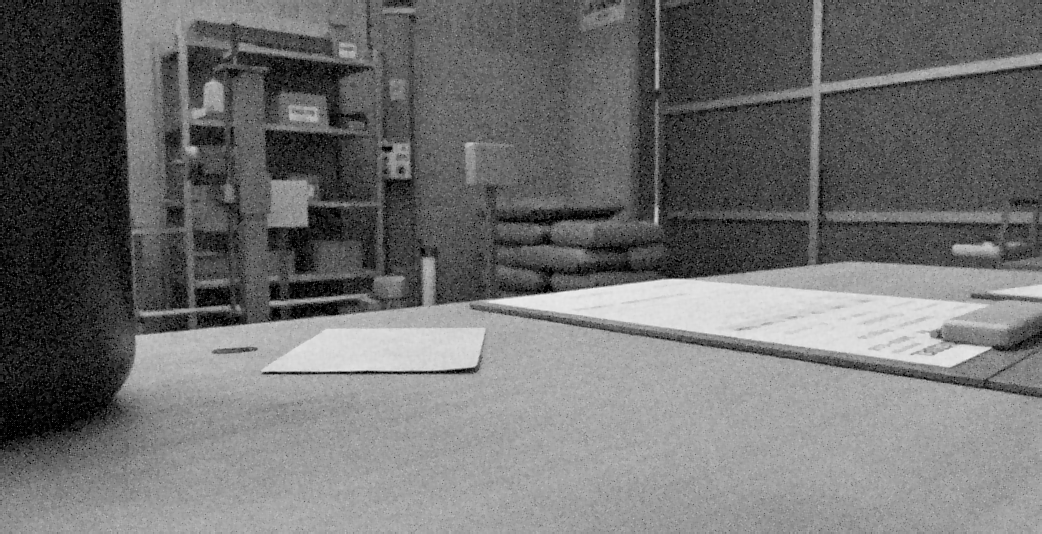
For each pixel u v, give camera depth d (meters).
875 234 4.670
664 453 0.199
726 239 5.642
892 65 4.537
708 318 0.405
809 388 0.268
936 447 0.201
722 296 0.502
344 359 0.318
